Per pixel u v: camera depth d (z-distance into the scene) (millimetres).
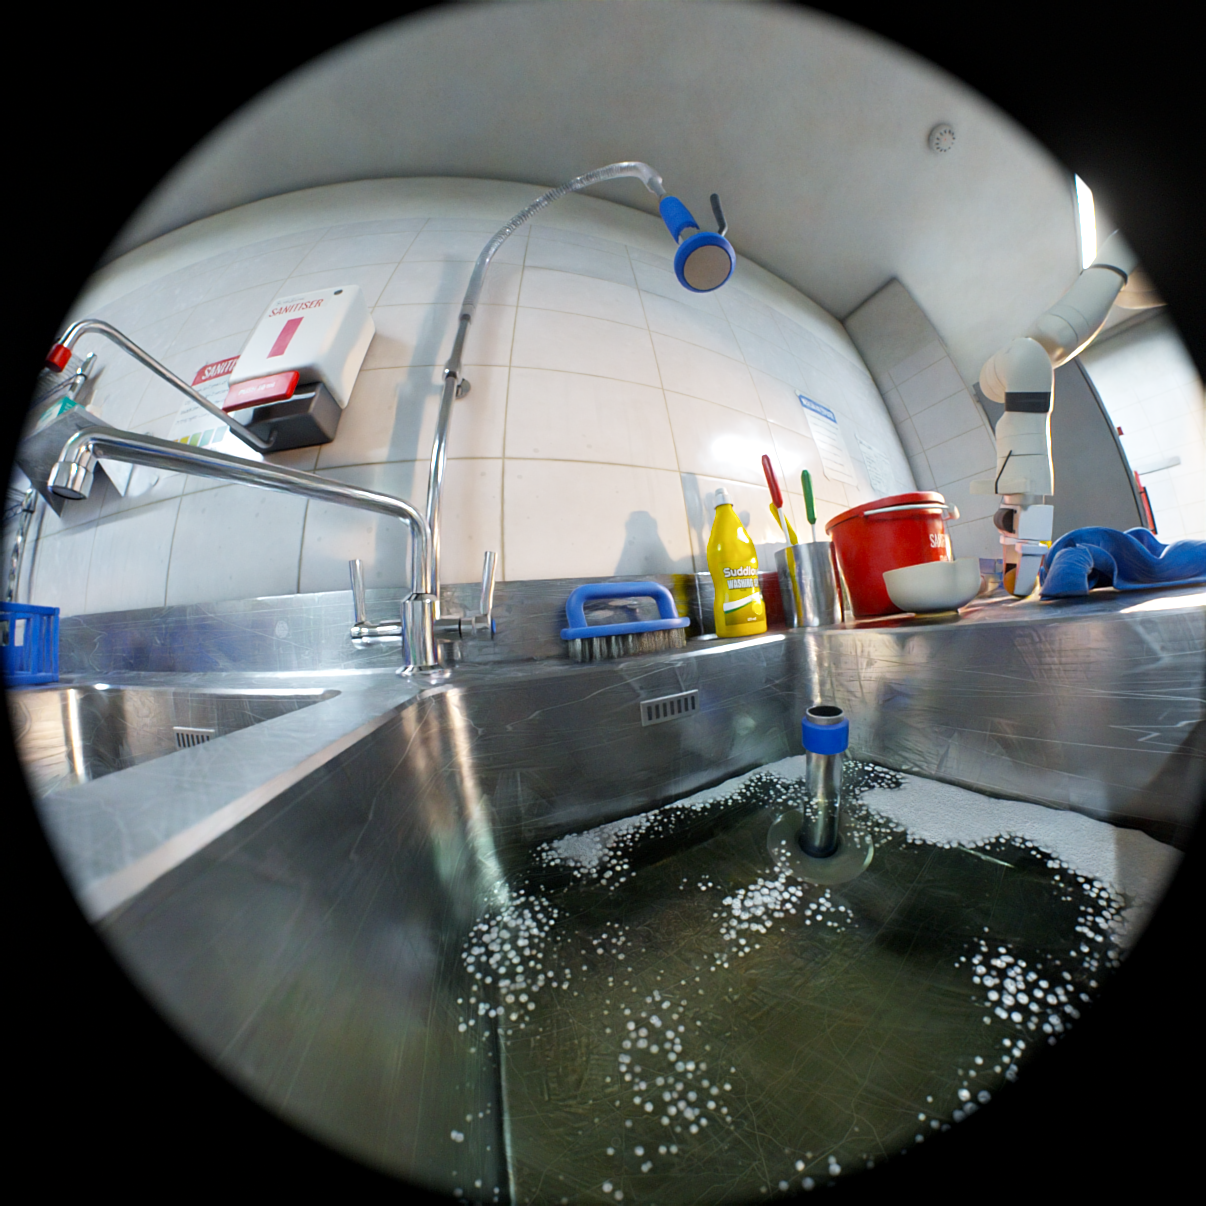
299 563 266
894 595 262
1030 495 166
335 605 269
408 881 84
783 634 323
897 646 210
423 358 347
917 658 190
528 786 207
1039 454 142
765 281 814
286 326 187
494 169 418
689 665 270
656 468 455
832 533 451
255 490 243
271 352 181
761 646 304
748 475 527
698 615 425
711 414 520
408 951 59
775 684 303
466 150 328
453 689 194
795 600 384
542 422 401
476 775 191
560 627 358
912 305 697
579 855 175
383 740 105
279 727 77
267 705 144
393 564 312
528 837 198
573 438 414
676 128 325
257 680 182
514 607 343
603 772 228
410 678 223
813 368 752
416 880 90
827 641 288
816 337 845
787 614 403
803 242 689
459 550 343
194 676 165
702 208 620
